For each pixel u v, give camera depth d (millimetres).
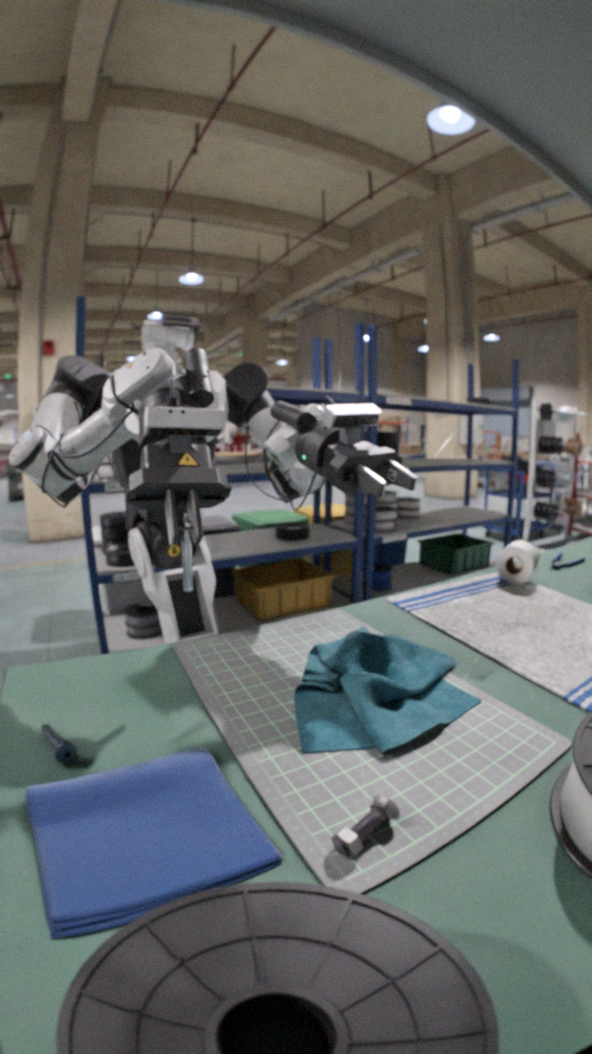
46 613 2674
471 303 6996
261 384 1032
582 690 437
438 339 7354
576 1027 78
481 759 354
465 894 214
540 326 13202
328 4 104
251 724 432
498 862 236
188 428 468
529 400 14218
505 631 620
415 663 516
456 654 573
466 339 7080
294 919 165
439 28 111
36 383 4287
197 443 549
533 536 4732
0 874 209
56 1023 102
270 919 165
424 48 129
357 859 257
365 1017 102
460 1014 94
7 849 235
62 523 4710
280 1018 131
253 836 282
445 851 258
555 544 4337
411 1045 82
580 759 257
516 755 351
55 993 125
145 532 1021
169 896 220
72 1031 79
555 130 173
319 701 470
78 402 789
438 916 200
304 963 137
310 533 2600
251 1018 124
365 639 534
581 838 224
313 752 386
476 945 169
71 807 286
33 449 605
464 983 112
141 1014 99
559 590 788
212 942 148
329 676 503
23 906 187
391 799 318
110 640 2066
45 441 624
